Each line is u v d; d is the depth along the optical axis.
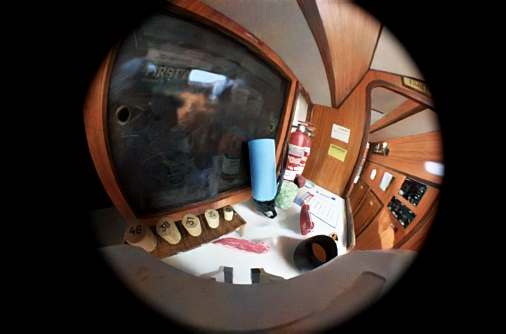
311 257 0.102
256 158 0.241
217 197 0.251
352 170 0.392
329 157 0.497
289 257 0.145
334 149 0.468
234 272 0.096
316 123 0.525
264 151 0.237
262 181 0.243
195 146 0.448
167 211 0.138
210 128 0.485
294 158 0.396
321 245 0.157
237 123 0.538
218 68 0.266
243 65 0.251
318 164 0.551
